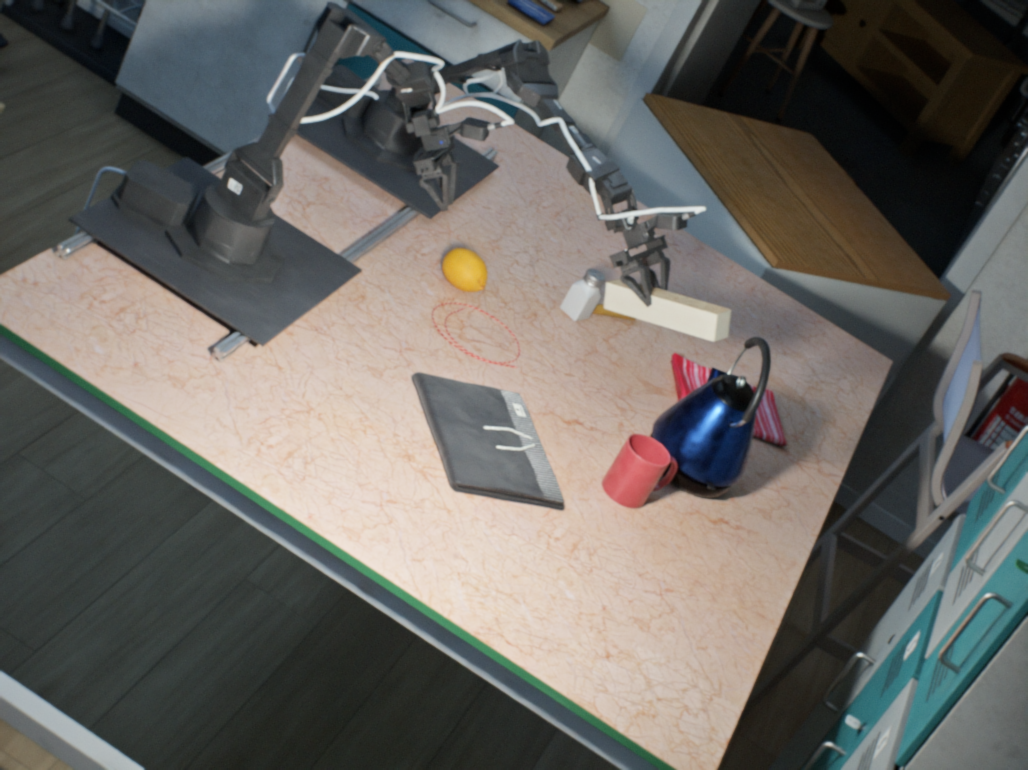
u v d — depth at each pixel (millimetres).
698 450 3052
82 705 3276
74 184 4676
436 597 2565
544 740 3779
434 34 4578
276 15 4709
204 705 3414
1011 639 2408
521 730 3771
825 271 4401
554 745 3781
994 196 5116
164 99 4919
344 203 3381
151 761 3245
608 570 2815
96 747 2914
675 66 5086
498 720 3763
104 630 3451
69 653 3363
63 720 2927
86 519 3677
